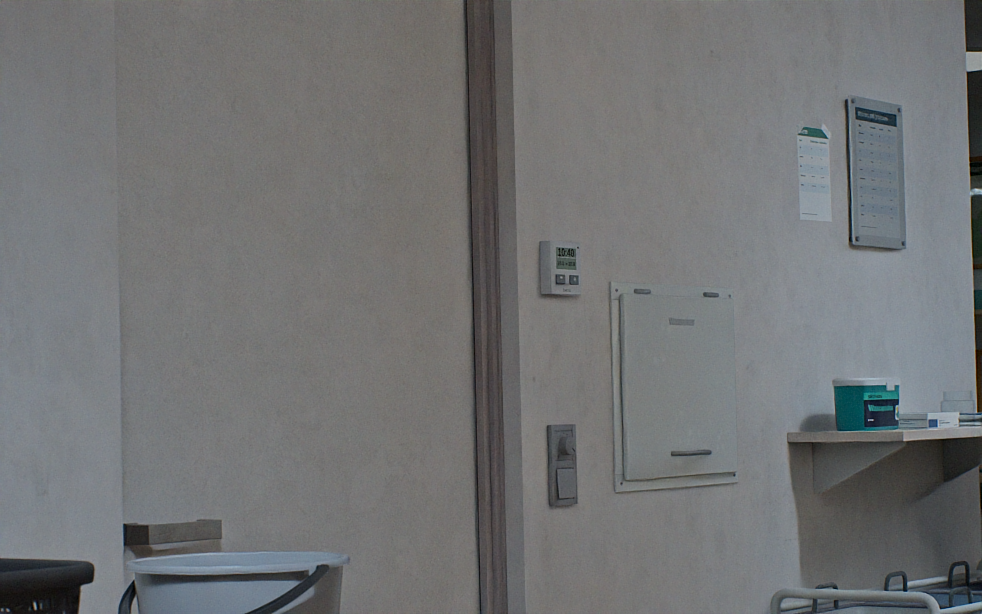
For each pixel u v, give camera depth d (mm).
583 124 4316
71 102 3256
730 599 4680
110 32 3324
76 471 3234
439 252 4068
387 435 3927
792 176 4969
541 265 4177
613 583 4332
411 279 4000
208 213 3590
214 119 3610
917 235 5457
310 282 3781
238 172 3650
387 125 3963
